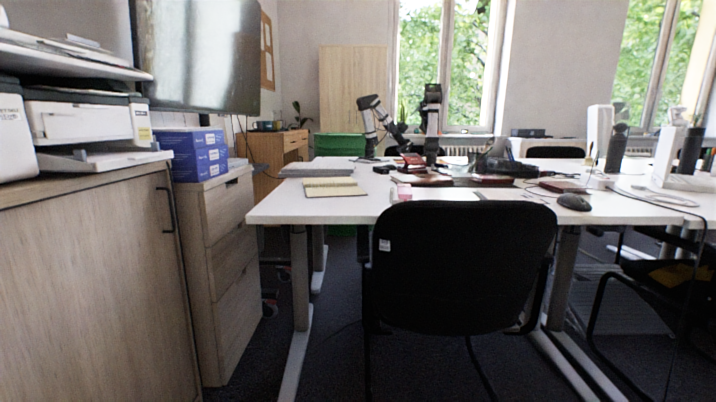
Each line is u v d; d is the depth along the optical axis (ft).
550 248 4.556
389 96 13.775
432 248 2.587
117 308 2.456
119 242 2.469
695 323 3.207
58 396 1.983
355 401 3.830
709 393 3.978
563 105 13.757
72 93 2.139
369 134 6.781
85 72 2.335
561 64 13.354
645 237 9.388
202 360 3.732
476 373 4.269
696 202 3.368
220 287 3.635
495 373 4.271
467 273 2.707
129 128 2.632
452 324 2.875
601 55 13.246
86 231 2.172
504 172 5.074
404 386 4.052
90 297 2.210
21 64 2.003
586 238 9.273
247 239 4.478
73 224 2.074
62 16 3.765
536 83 13.554
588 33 13.049
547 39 13.128
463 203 2.401
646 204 3.345
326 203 3.195
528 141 12.823
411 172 4.922
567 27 13.006
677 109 12.563
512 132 13.710
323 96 12.459
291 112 14.003
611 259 7.859
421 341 4.883
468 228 2.451
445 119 14.666
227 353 3.844
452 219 2.426
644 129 14.641
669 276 3.706
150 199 2.826
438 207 2.402
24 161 1.837
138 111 2.764
